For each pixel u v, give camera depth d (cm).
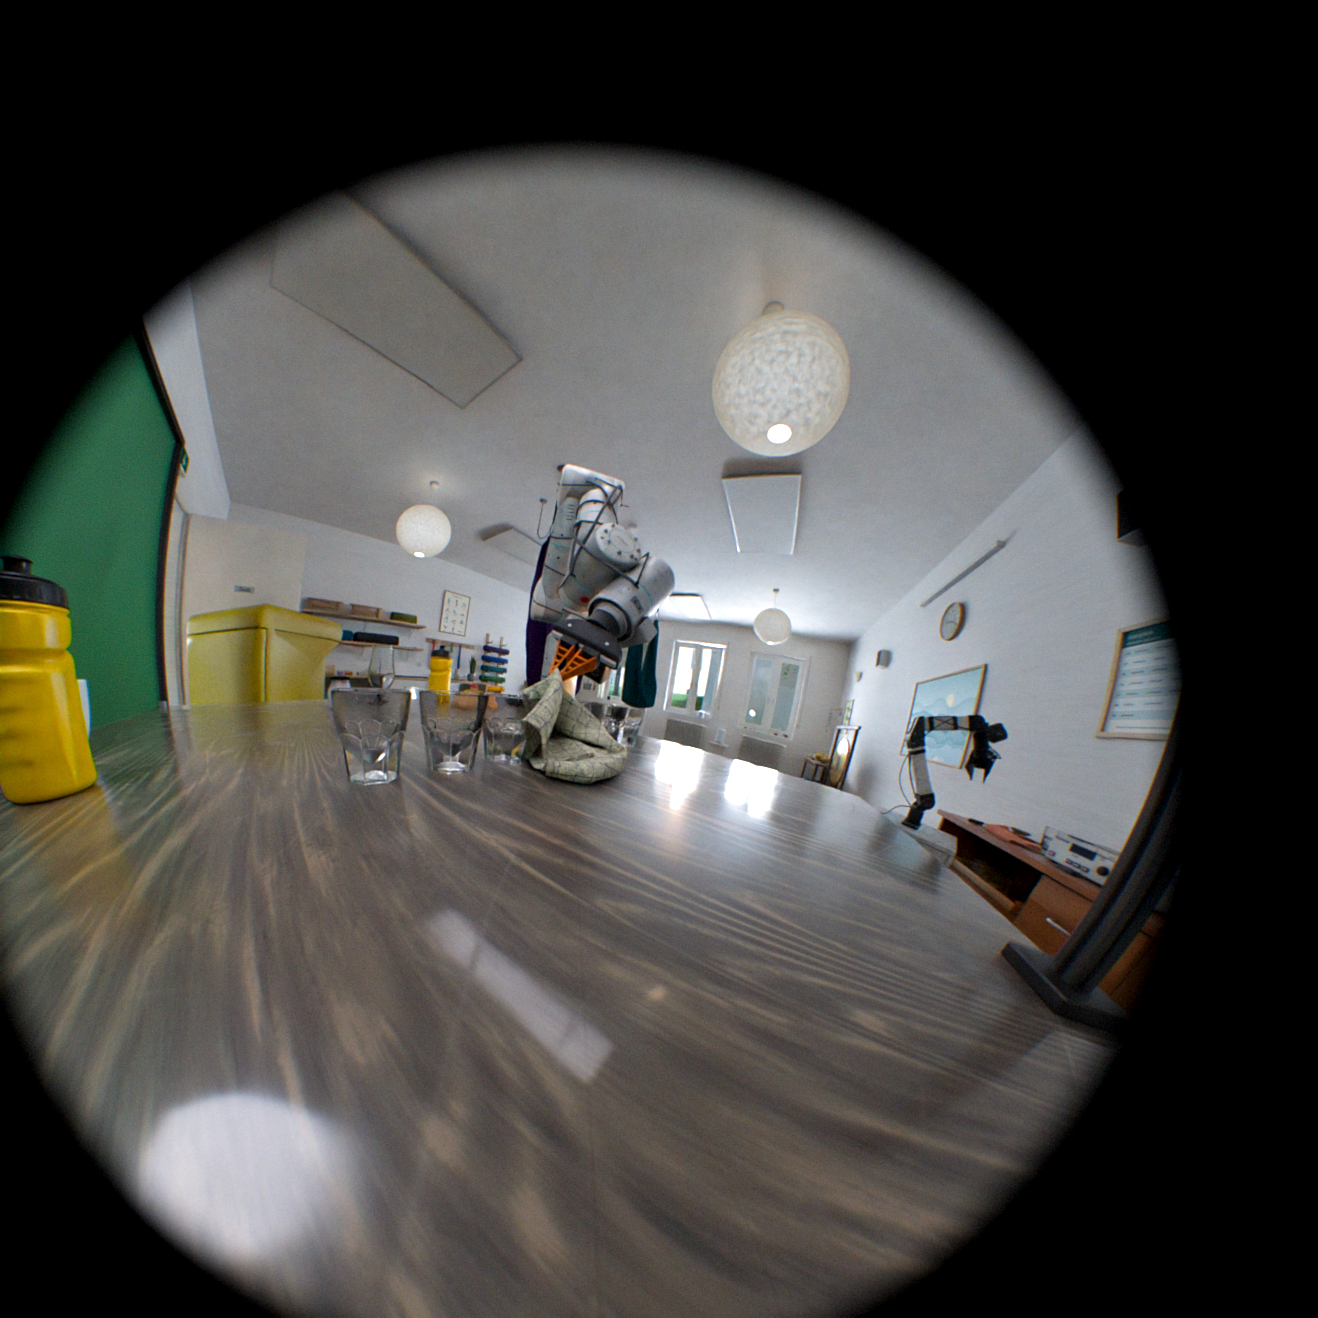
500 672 549.5
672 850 21.7
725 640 536.9
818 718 448.4
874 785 232.1
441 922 11.7
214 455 82.5
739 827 27.8
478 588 461.6
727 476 149.7
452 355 73.2
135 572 23.5
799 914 14.3
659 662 635.5
